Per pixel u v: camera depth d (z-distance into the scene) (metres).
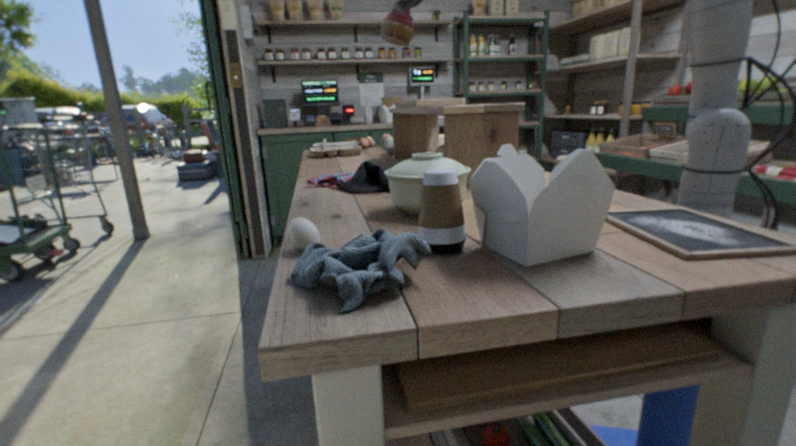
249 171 2.793
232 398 1.510
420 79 3.502
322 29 3.376
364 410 0.428
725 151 0.768
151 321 2.106
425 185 0.539
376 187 1.003
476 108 0.932
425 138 1.599
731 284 0.427
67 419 1.437
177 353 1.812
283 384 1.576
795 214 2.150
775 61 2.180
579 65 3.117
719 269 0.464
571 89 3.853
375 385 0.422
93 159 7.322
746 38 0.742
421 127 1.585
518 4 3.617
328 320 0.386
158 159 10.333
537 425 1.025
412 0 0.749
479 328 0.380
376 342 0.364
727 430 0.569
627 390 0.496
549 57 3.791
